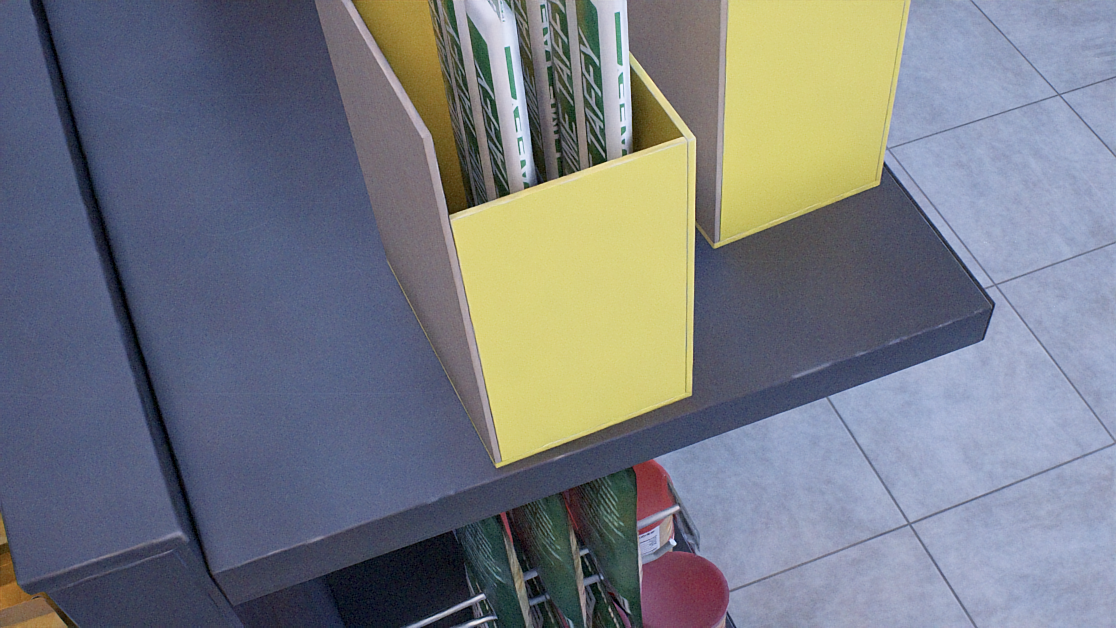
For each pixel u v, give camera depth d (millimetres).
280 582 593
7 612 892
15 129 673
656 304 538
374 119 500
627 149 473
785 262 645
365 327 638
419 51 560
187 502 599
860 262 642
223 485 593
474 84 465
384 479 590
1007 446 1969
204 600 581
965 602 1832
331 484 590
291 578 593
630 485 681
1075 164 2276
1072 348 2061
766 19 543
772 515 1931
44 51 708
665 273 524
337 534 577
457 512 597
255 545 575
